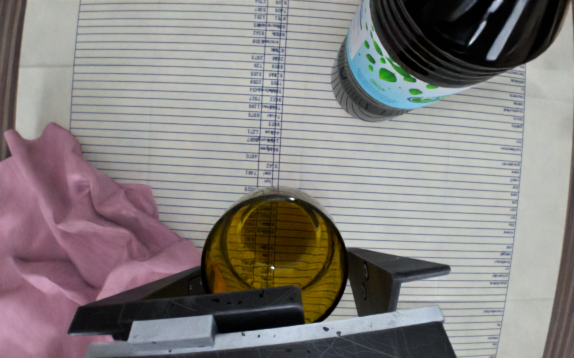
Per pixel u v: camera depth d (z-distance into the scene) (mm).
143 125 249
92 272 230
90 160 250
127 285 240
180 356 85
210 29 246
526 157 258
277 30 247
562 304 267
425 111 254
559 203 261
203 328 86
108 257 237
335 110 252
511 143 257
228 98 250
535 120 256
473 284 263
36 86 245
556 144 258
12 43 243
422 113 254
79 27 243
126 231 220
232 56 248
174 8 245
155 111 249
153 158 251
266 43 248
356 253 163
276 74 249
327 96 251
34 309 245
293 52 249
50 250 243
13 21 242
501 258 262
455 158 256
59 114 247
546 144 258
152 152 251
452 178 257
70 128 248
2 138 247
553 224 262
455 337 265
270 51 248
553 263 264
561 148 258
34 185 214
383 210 257
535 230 262
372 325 88
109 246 238
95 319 95
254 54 248
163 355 85
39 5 241
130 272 224
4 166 247
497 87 254
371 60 141
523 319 266
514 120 256
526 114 256
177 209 254
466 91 253
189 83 248
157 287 125
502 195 259
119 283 220
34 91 245
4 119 246
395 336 85
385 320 89
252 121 251
